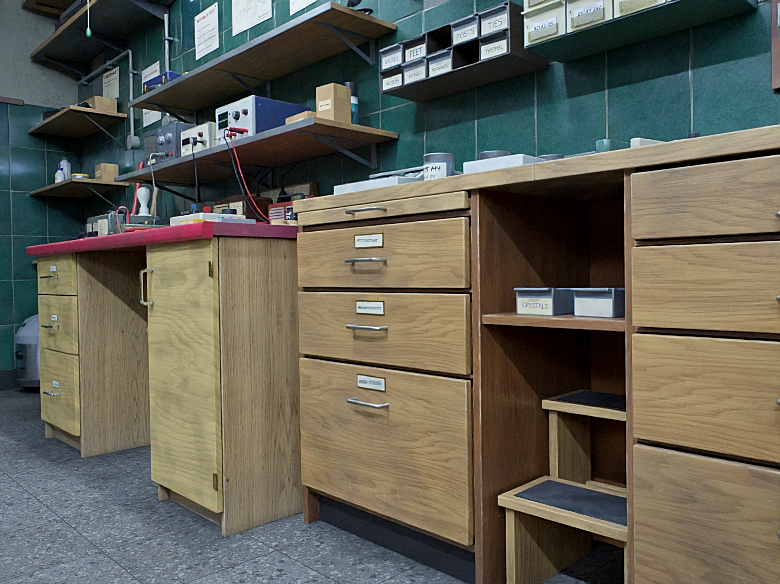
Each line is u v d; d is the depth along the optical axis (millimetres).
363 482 1530
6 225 3903
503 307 1349
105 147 3871
